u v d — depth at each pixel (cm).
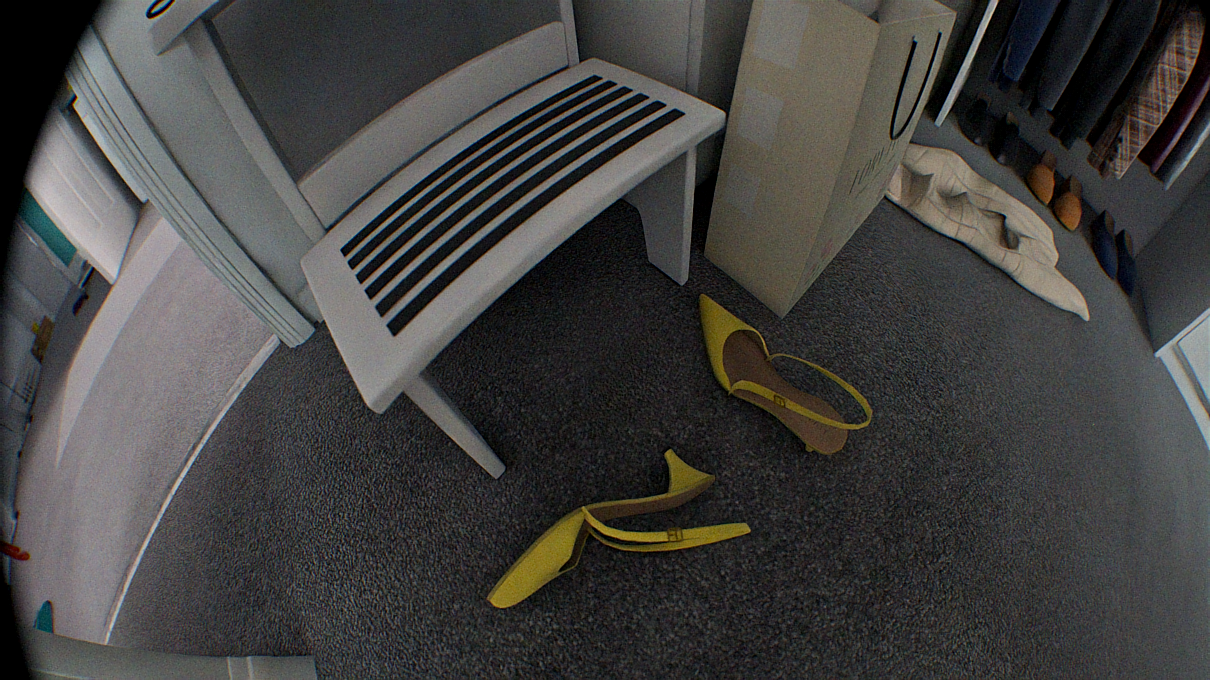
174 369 49.1
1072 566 37.4
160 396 46.6
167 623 30.8
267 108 27.8
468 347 49.4
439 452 43.9
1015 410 47.1
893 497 42.3
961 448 44.7
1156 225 58.4
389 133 27.1
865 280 55.0
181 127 18.8
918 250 58.6
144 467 40.4
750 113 34.7
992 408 47.1
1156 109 27.1
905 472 43.5
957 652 35.0
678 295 52.6
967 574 38.4
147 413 45.0
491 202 27.4
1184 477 41.3
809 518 41.5
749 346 49.3
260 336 51.1
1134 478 42.1
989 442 45.0
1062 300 54.2
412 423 45.2
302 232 42.0
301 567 37.6
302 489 41.4
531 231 26.0
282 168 20.8
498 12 36.7
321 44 28.5
